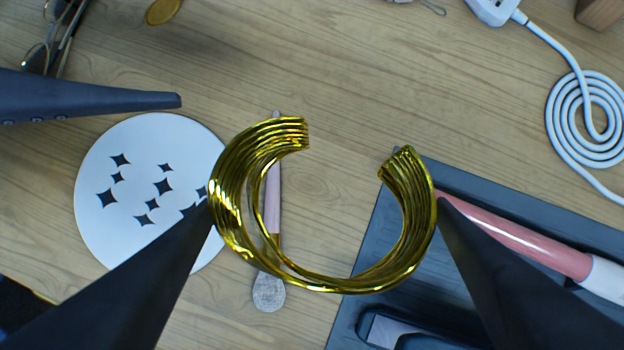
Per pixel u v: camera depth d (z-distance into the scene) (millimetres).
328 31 436
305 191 413
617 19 410
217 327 395
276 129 165
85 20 433
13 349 83
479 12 428
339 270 404
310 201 412
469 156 421
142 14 435
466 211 374
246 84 426
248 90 426
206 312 396
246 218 409
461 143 423
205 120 421
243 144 160
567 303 98
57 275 397
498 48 438
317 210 411
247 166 160
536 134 426
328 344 393
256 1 439
